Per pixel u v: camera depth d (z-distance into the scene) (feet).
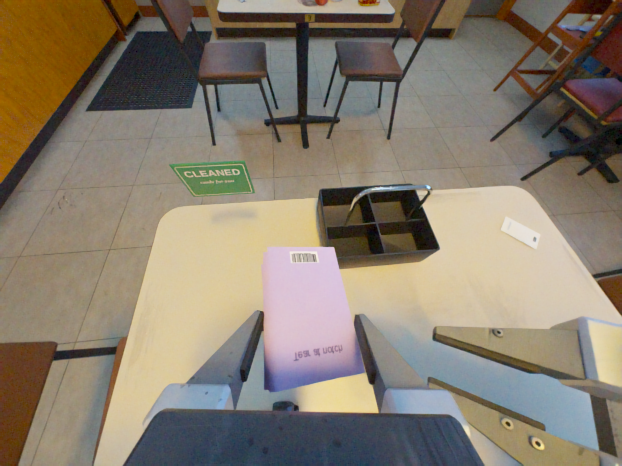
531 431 0.196
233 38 7.613
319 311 0.322
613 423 0.208
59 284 3.376
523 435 0.196
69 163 4.571
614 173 5.049
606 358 0.198
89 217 3.967
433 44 7.984
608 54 3.451
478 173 4.877
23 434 1.126
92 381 2.806
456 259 1.169
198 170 0.745
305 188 4.481
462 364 0.932
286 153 4.952
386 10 2.878
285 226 1.228
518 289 1.102
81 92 5.755
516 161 5.115
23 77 4.302
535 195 4.627
